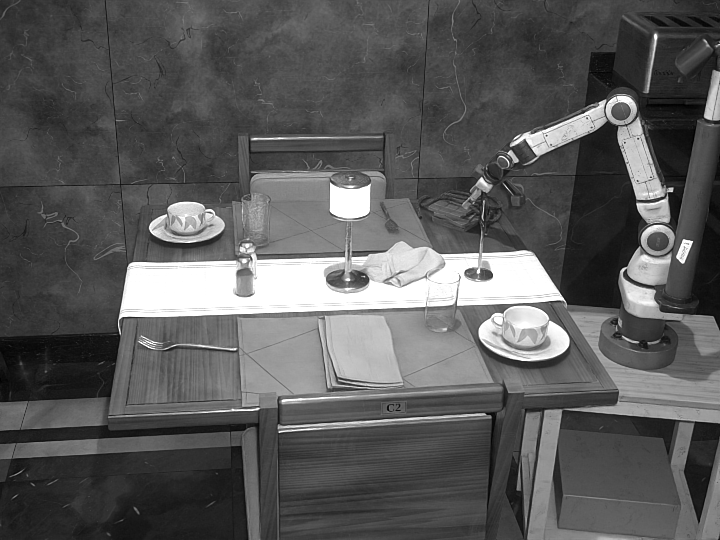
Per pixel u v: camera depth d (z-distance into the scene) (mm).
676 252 2006
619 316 2210
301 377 1778
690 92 2664
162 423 1680
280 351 1855
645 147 2018
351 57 2866
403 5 2819
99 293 3096
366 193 1995
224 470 2720
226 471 2717
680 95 2664
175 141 2908
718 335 2315
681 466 2559
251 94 2875
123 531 2492
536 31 2906
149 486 2650
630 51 2727
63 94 2802
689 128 2606
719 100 1858
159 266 2152
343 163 3011
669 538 2309
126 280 2091
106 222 2993
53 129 2843
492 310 2028
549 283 2135
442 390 1536
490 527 1717
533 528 2260
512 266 2210
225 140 2927
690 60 1828
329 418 1515
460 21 2862
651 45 2600
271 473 1562
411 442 1611
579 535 2313
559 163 3109
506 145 2151
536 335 1855
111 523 2517
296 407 1501
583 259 3083
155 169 2939
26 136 2841
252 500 1901
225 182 2987
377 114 2955
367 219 2412
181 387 1741
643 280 2117
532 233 3209
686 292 2033
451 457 1632
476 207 2390
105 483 2655
